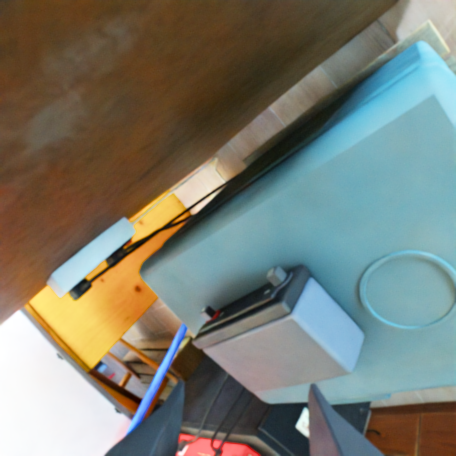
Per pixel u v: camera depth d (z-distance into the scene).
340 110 0.306
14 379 0.728
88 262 0.594
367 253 0.254
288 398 0.438
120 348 2.664
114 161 0.245
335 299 0.296
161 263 0.402
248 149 1.058
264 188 0.275
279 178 0.263
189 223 0.439
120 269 1.065
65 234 0.344
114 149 0.217
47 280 0.576
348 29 0.474
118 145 0.216
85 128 0.149
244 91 0.383
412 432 1.159
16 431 0.679
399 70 0.245
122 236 0.660
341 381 0.359
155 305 1.909
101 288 1.000
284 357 0.295
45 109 0.105
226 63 0.221
